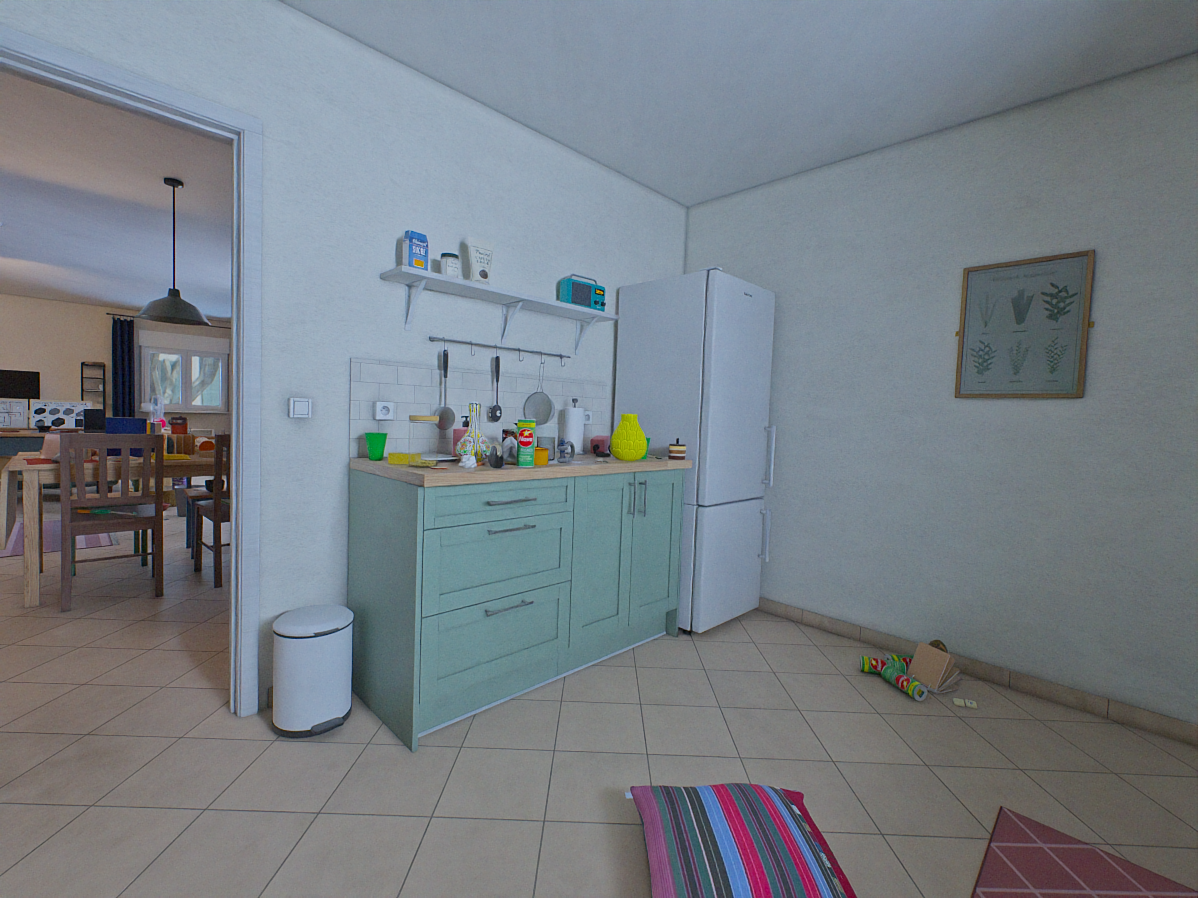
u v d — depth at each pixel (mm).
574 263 2882
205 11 1727
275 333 1916
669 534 2657
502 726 1906
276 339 1919
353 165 2066
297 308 1960
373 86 2101
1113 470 2113
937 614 2540
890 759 1804
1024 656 2312
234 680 1930
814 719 2028
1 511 2697
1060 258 2206
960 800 1620
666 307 2822
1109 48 1946
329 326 2040
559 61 2121
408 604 1756
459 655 1855
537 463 2090
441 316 2359
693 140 2682
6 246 5135
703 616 2703
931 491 2553
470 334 2466
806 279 2974
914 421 2602
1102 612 2138
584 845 1395
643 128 2588
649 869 1239
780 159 2843
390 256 2187
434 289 2312
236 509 1902
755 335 2895
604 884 1282
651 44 2005
